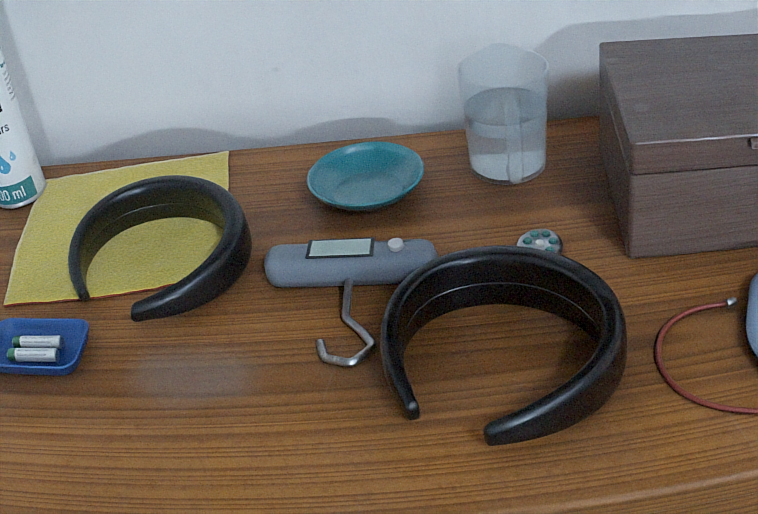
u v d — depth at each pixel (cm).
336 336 59.9
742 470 47.5
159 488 47.1
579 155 79.9
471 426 52.2
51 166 81.5
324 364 57.4
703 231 65.4
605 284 56.9
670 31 85.9
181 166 80.3
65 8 77.4
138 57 80.6
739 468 47.6
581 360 57.0
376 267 63.3
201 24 80.0
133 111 83.0
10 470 47.0
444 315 61.7
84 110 82.3
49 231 71.1
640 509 47.2
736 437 49.8
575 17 84.2
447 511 46.2
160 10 78.9
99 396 53.9
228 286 63.8
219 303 63.1
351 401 54.3
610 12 84.3
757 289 59.8
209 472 48.5
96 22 78.5
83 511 44.8
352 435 51.6
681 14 85.3
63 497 45.6
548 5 83.3
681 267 65.0
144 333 59.9
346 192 75.4
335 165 77.5
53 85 80.7
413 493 47.5
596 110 88.9
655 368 55.8
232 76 82.7
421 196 75.2
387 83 84.9
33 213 73.5
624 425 51.6
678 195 63.8
